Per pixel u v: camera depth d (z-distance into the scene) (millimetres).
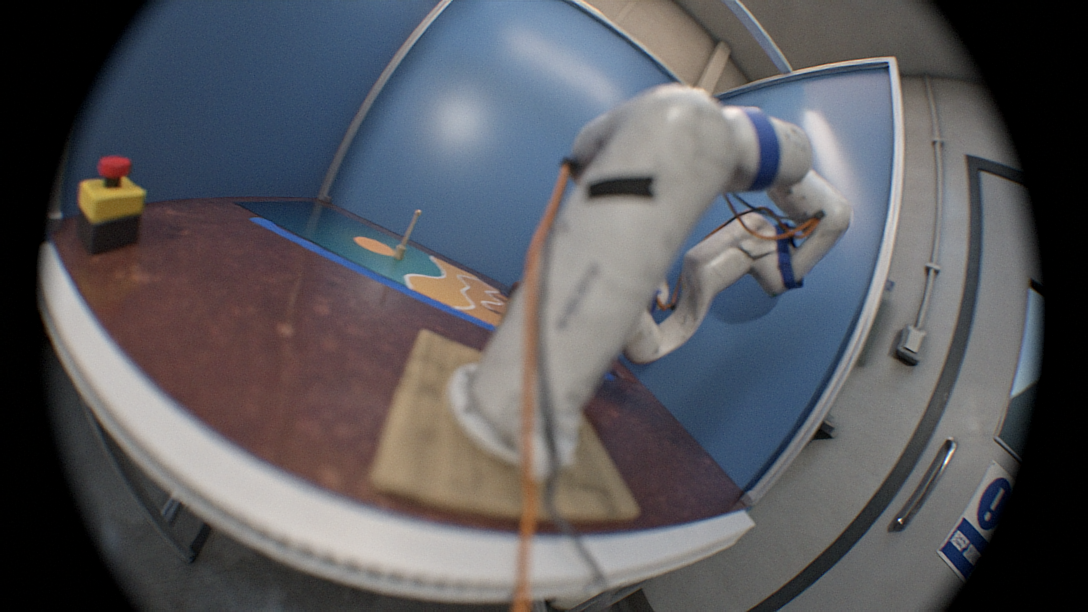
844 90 258
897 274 376
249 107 218
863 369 437
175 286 101
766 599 344
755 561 457
